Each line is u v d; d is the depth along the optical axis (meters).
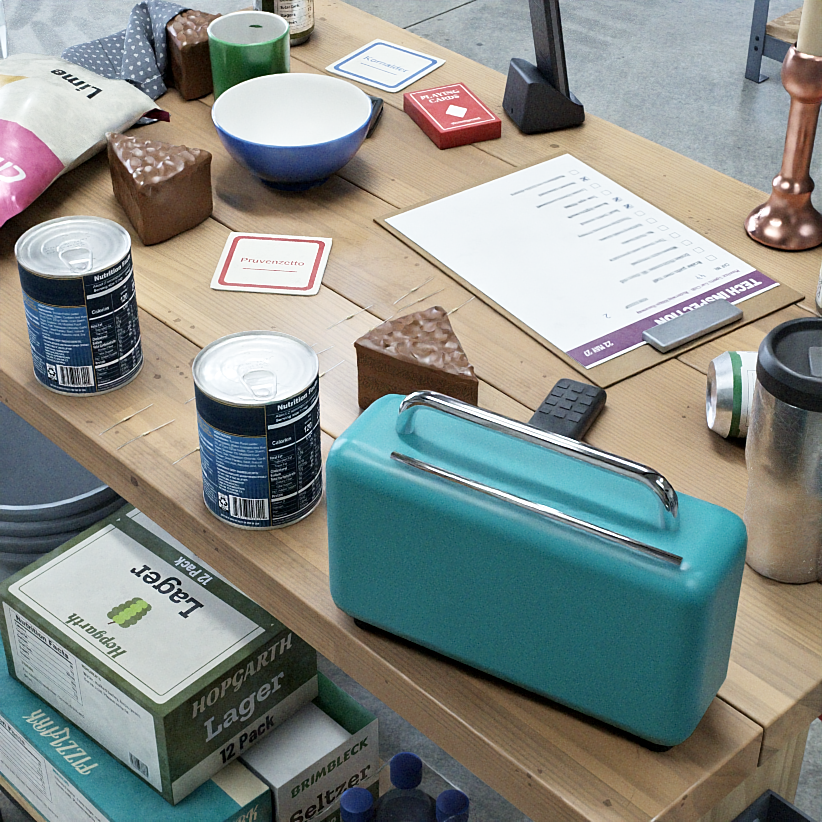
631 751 1.067
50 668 1.808
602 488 1.027
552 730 1.080
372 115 1.707
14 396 1.392
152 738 1.710
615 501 1.018
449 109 1.711
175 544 1.873
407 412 1.056
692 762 1.060
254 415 1.170
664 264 1.510
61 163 1.569
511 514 1.014
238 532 1.229
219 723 1.750
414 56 1.846
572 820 1.037
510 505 1.018
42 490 2.484
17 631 1.824
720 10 4.236
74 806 1.807
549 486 1.029
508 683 1.112
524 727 1.082
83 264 1.306
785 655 1.134
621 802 1.034
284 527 1.234
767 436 1.125
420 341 1.305
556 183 1.624
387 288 1.485
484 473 1.038
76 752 1.807
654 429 1.328
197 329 1.434
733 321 1.438
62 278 1.292
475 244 1.536
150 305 1.463
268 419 1.174
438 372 1.282
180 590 1.815
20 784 1.912
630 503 1.016
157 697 1.693
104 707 1.757
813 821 1.124
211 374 1.196
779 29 3.866
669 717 1.027
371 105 1.610
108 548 1.868
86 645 1.749
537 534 1.006
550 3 1.636
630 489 1.027
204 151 1.544
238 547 1.217
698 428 1.329
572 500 1.018
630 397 1.361
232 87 1.638
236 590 1.816
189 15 1.770
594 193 1.609
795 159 1.508
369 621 1.125
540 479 1.034
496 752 1.069
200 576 1.833
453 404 1.036
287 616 1.200
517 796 1.073
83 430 1.324
